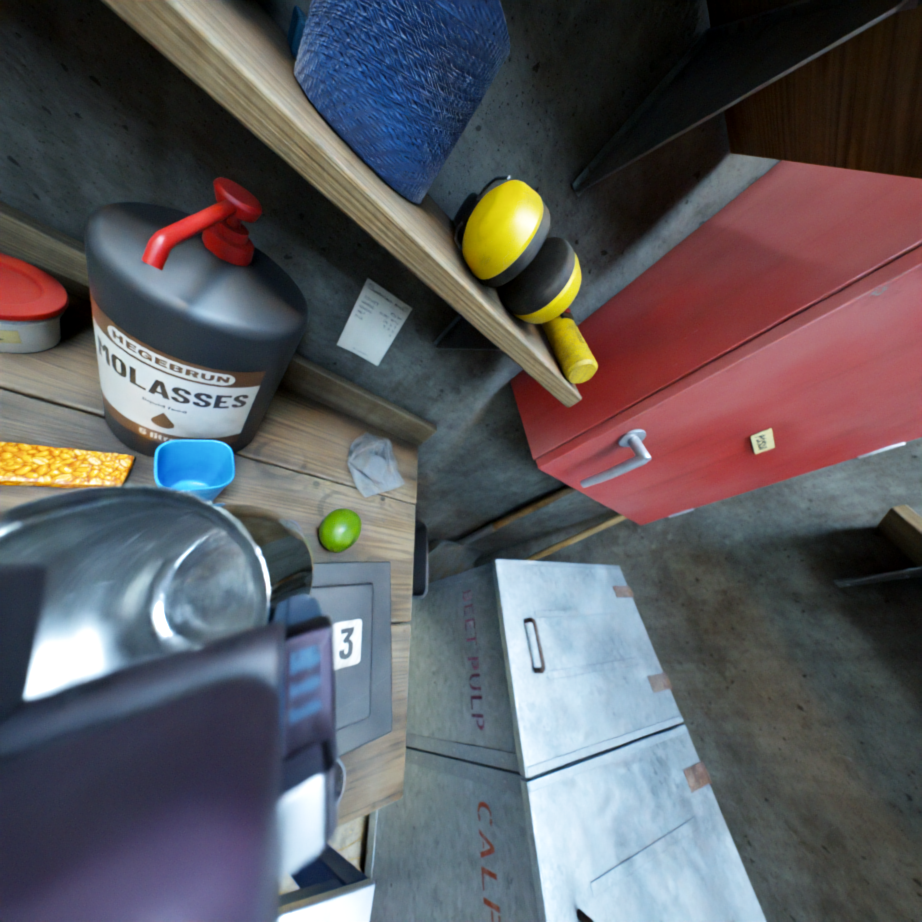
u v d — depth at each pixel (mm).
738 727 786
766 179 350
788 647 776
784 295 289
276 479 441
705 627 910
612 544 1216
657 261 427
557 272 247
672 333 364
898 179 258
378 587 386
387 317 463
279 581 109
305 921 293
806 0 194
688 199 371
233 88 144
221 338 237
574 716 681
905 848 575
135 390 269
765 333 290
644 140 282
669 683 861
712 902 585
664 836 615
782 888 653
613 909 511
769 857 679
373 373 555
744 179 359
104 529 101
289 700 61
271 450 458
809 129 245
